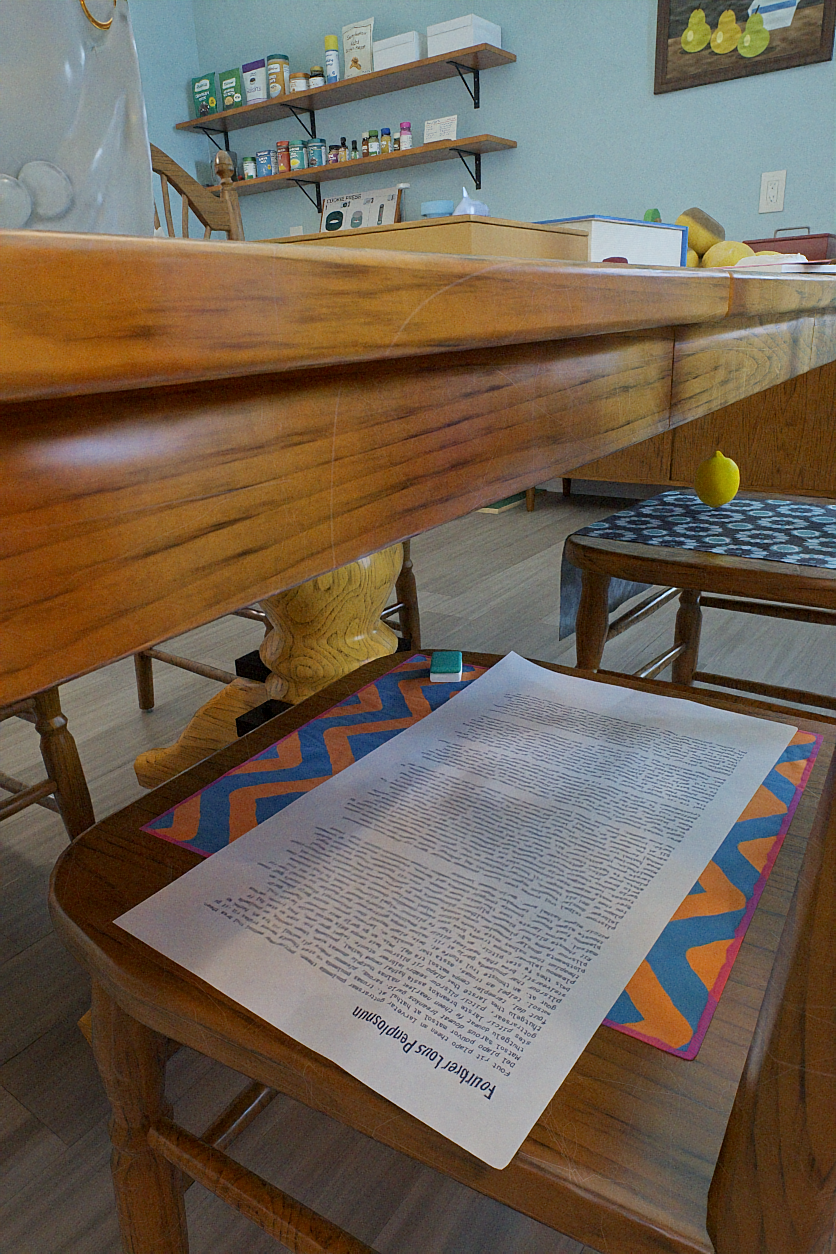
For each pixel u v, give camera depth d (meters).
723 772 0.543
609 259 0.487
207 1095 0.866
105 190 0.444
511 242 0.466
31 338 0.142
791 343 0.807
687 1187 0.291
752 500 1.277
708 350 0.581
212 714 1.238
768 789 0.523
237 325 0.179
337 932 0.419
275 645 1.054
